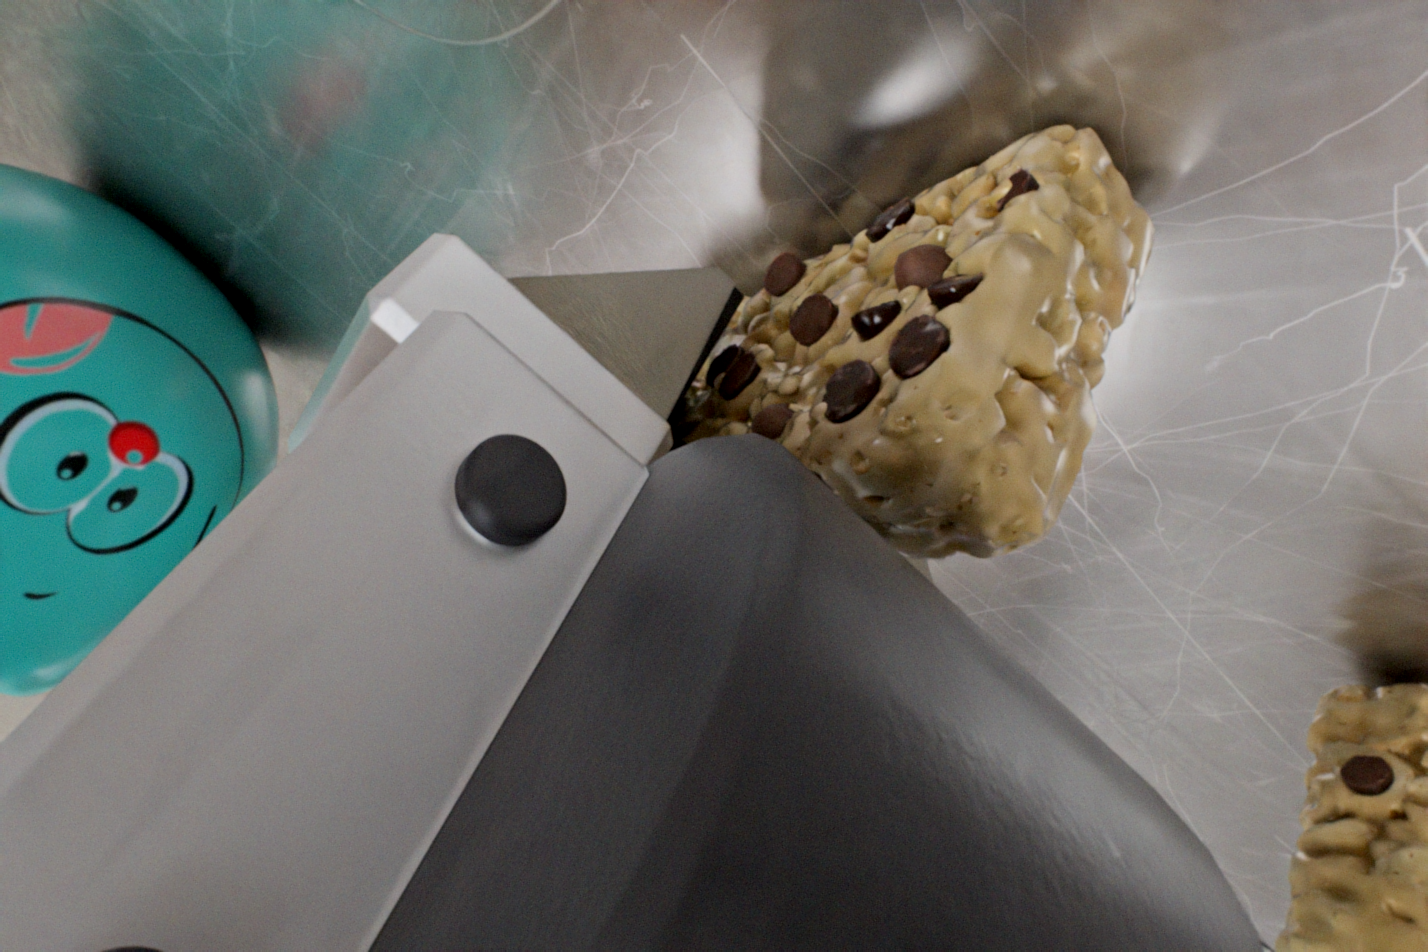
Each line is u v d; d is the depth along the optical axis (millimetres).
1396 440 88
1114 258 74
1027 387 65
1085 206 75
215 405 208
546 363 70
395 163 144
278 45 135
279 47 135
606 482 51
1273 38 67
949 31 79
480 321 68
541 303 78
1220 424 98
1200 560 118
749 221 112
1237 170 76
